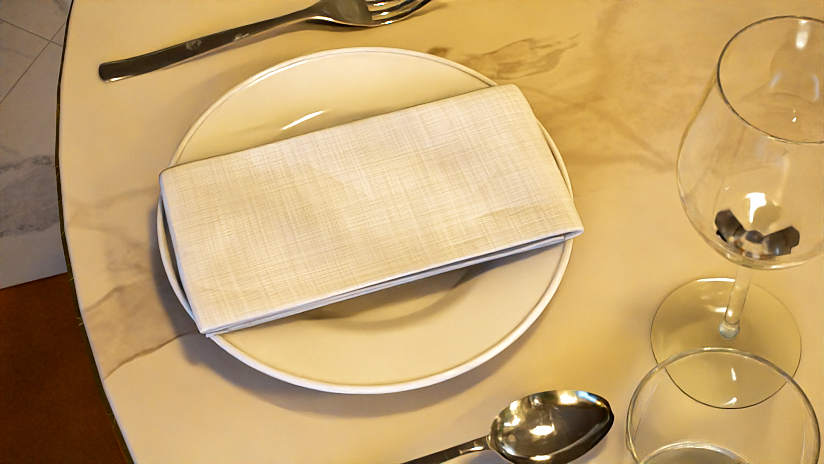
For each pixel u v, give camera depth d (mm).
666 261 938
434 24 1023
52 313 1244
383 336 896
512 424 880
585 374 902
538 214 917
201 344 912
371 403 894
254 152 940
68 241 946
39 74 1956
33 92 1943
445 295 918
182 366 905
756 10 1028
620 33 1019
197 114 989
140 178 967
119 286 930
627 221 951
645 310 922
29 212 1860
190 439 883
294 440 883
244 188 929
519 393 897
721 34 1019
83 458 1185
